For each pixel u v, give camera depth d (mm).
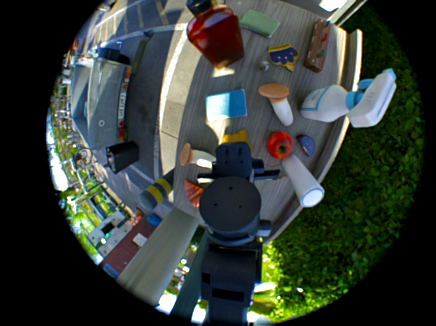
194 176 376
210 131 332
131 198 1916
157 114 1284
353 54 191
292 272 624
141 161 1514
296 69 262
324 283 303
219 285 60
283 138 254
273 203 360
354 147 747
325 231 659
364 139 669
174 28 995
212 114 294
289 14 217
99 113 718
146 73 1180
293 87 275
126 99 1316
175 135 1307
